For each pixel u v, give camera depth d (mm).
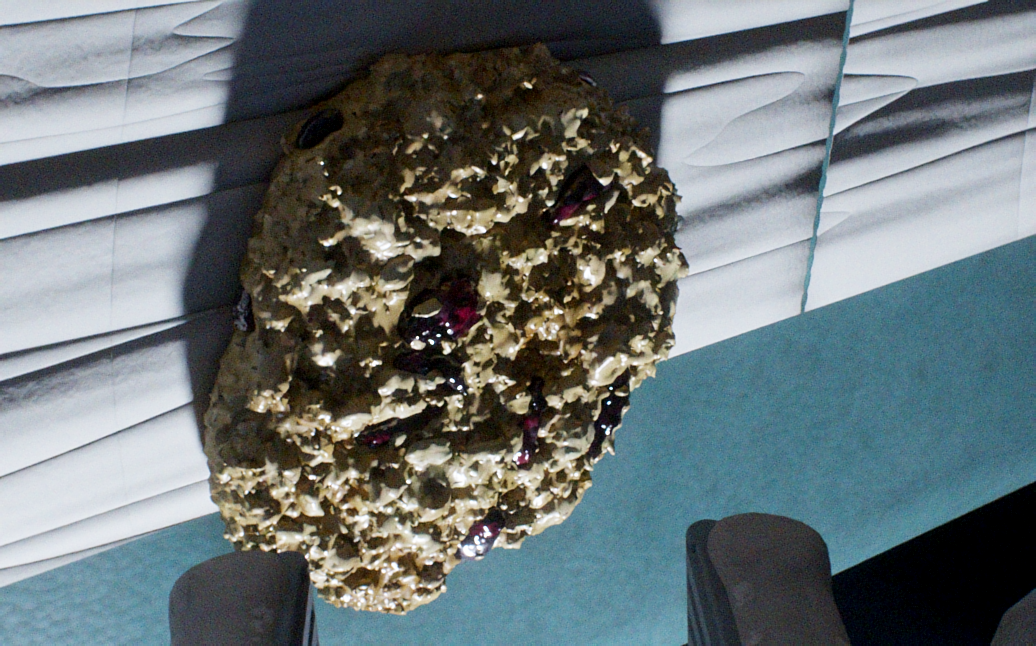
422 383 229
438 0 228
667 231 254
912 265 314
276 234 216
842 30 279
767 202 283
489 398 239
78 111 202
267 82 217
